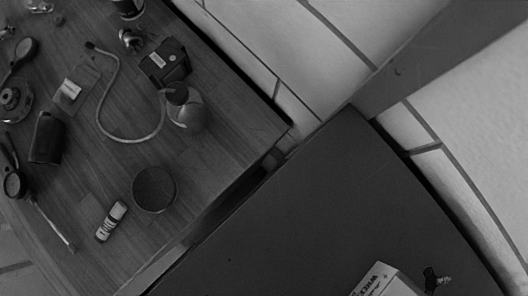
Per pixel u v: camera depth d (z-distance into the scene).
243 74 0.578
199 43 0.555
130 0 0.492
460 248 0.298
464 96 0.185
